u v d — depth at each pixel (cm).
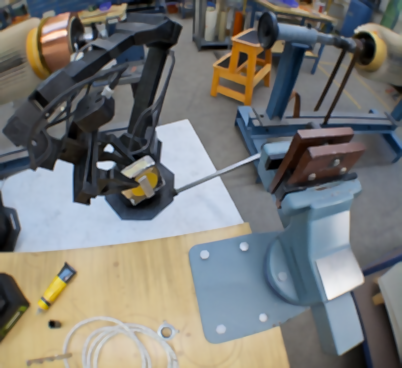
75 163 28.8
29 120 21.6
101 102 22.1
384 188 153.4
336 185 26.9
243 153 168.9
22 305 29.6
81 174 26.9
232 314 33.4
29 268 36.3
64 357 25.2
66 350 28.2
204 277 37.2
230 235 43.2
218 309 33.9
